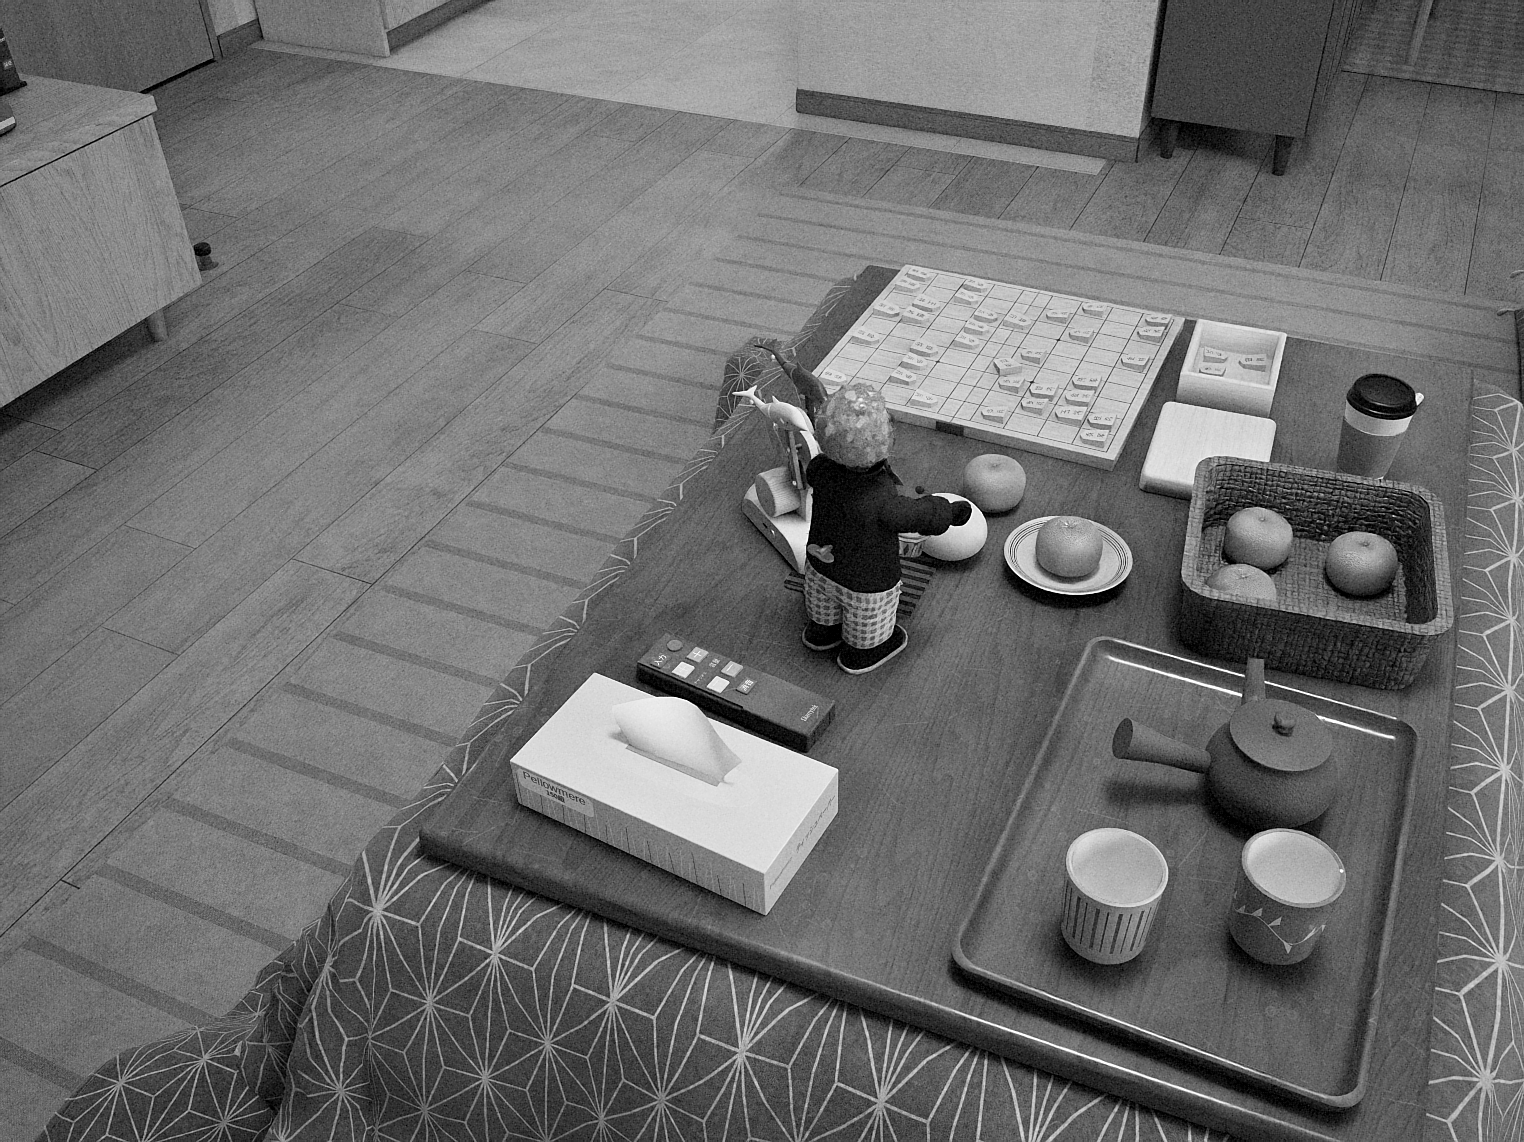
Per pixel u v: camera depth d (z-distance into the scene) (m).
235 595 1.969
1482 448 1.514
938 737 1.156
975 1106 0.937
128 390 2.418
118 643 1.895
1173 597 1.286
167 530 2.095
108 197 2.286
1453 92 3.347
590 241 2.823
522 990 1.055
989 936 0.992
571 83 3.541
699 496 1.430
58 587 1.995
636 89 3.493
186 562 2.032
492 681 1.812
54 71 3.325
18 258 2.161
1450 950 1.013
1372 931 0.982
